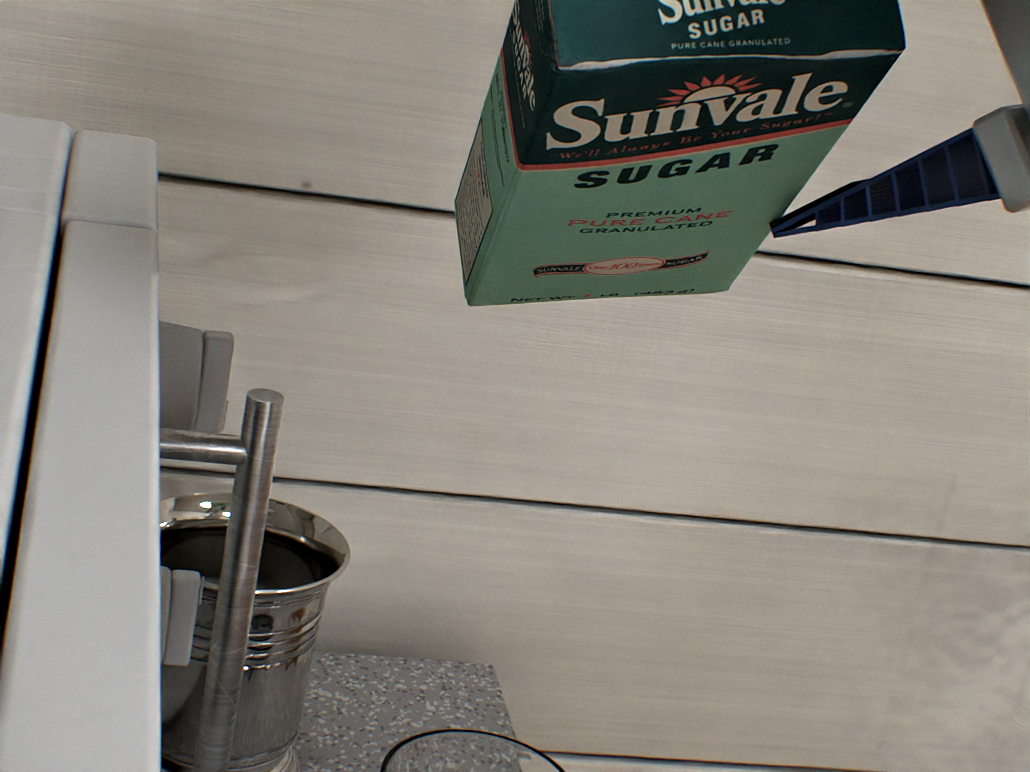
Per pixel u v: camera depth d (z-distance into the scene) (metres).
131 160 0.659
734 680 0.975
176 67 0.807
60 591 0.364
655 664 0.963
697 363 0.904
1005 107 0.501
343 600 0.917
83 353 0.481
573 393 0.898
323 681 0.876
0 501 0.392
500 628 0.938
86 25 0.794
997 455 0.954
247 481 0.596
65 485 0.408
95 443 0.431
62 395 0.453
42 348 0.541
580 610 0.943
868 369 0.922
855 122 0.873
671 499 0.929
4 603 0.386
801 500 0.943
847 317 0.909
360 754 0.824
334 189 0.840
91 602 0.362
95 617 0.357
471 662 0.943
